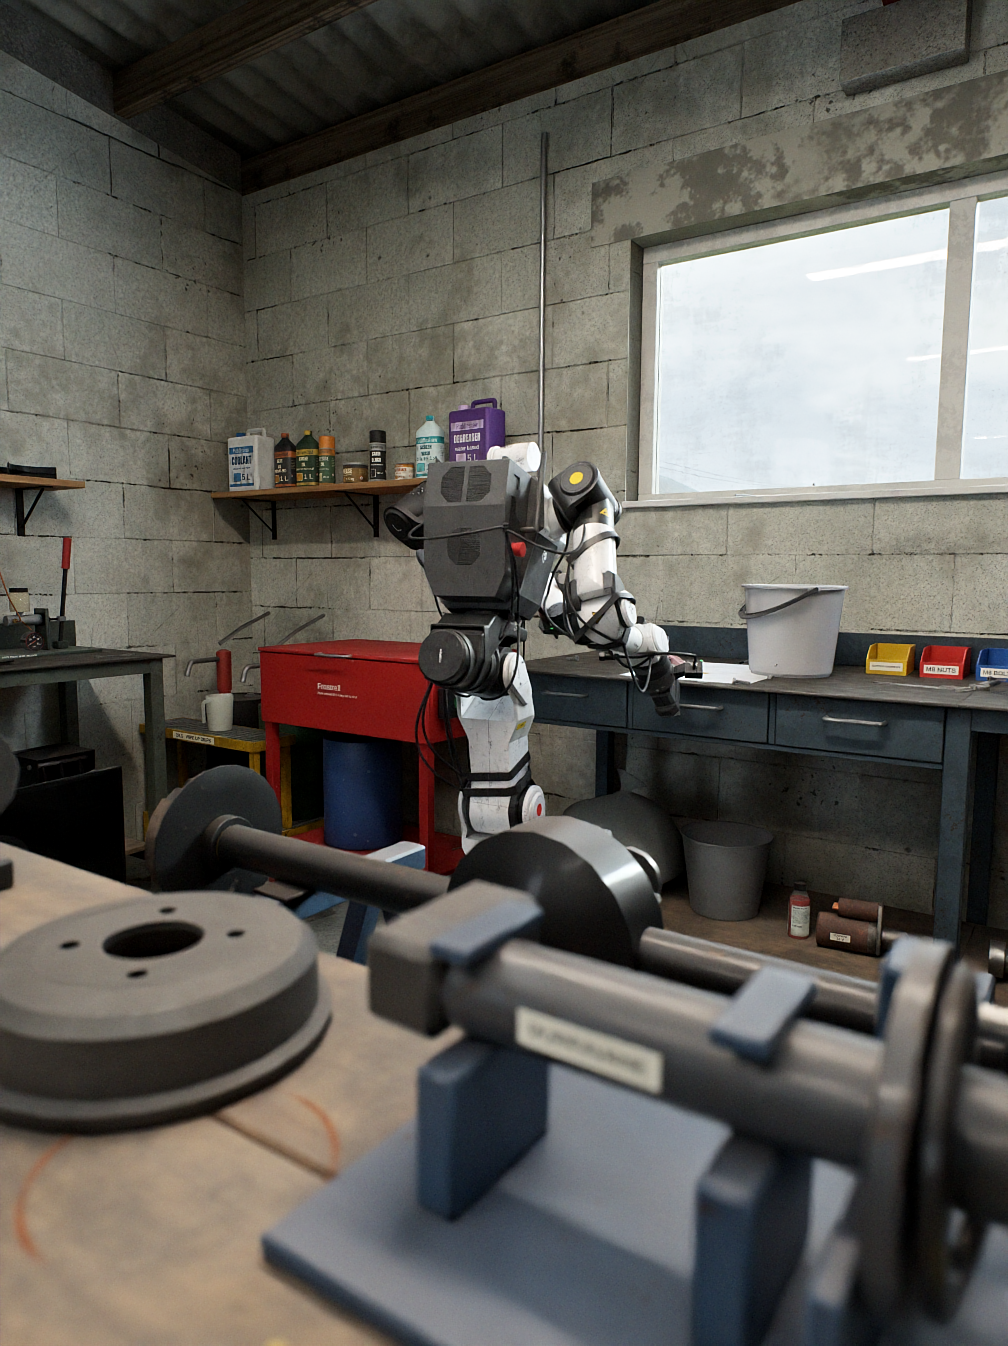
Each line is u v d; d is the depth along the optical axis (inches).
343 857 48.79
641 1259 15.71
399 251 141.27
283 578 162.73
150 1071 20.22
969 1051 14.65
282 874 50.63
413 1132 19.23
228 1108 20.85
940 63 95.84
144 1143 19.58
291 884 50.82
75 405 137.44
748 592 95.71
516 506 75.31
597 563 72.83
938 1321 11.56
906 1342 14.04
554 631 102.34
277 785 132.15
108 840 101.91
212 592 160.68
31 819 93.16
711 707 87.15
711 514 116.16
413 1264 15.57
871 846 108.46
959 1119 12.34
